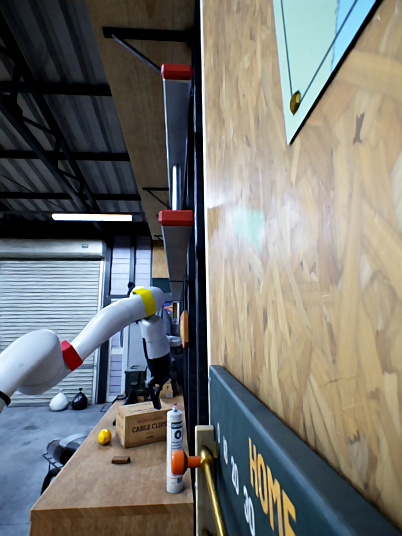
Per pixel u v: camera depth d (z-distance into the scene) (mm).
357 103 79
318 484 77
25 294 5491
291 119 121
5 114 2342
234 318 243
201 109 799
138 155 1507
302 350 112
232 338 252
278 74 140
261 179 167
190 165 1331
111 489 823
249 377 193
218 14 341
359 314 77
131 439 1107
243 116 212
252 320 186
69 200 4959
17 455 3149
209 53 434
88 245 5449
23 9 2267
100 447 1105
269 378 152
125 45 858
